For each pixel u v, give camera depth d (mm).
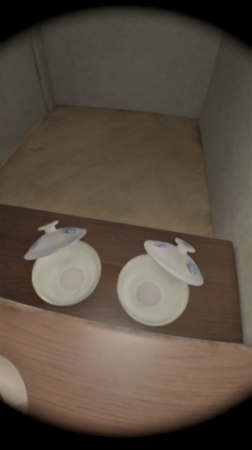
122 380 161
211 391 154
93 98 1178
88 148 955
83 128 1064
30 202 747
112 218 711
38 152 933
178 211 737
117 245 444
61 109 1204
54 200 755
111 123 1100
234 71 632
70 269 396
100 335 184
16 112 890
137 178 837
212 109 886
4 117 818
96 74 1052
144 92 1097
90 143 980
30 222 476
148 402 151
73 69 1043
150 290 376
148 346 179
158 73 995
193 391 155
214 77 891
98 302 372
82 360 170
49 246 338
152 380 161
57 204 744
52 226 377
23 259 419
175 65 943
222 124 731
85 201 756
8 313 191
